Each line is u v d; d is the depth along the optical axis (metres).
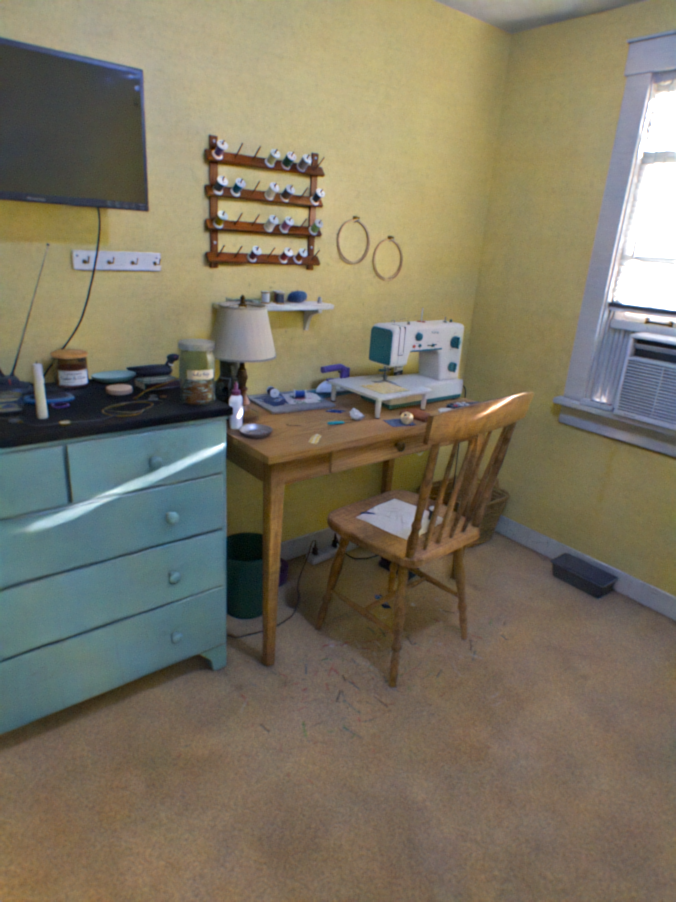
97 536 1.451
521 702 1.805
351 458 1.817
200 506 1.613
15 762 1.493
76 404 1.505
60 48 1.478
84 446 1.363
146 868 1.269
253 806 1.422
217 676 1.826
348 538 1.825
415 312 2.546
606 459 2.389
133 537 1.514
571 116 2.270
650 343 2.143
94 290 1.702
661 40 1.973
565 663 1.990
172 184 1.748
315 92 1.944
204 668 1.855
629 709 1.807
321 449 1.689
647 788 1.543
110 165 1.473
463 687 1.850
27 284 1.591
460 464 3.002
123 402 1.549
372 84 2.070
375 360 2.089
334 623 2.113
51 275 1.620
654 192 2.103
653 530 2.288
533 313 2.537
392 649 1.801
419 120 2.246
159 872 1.263
